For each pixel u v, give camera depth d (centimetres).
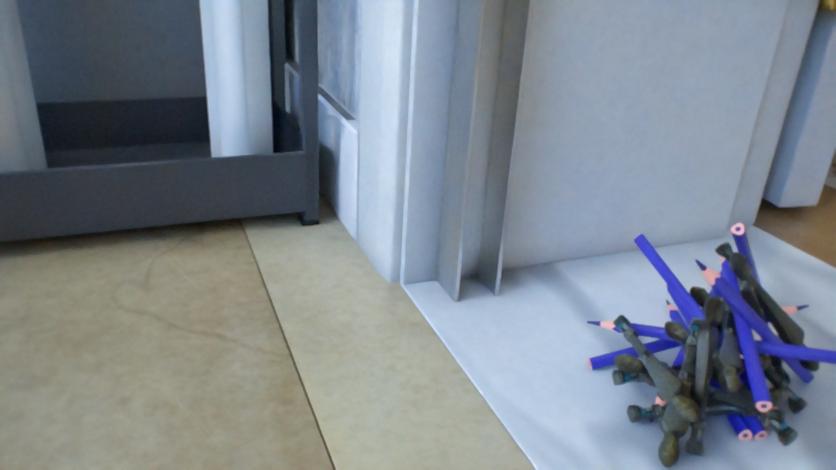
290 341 38.3
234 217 49.7
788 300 45.6
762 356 34.4
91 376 34.6
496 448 31.4
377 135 42.9
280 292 43.1
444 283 44.2
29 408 32.2
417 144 40.8
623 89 44.7
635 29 43.1
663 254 51.0
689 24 44.5
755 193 55.5
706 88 47.3
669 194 50.2
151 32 61.2
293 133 56.1
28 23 57.4
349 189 49.8
